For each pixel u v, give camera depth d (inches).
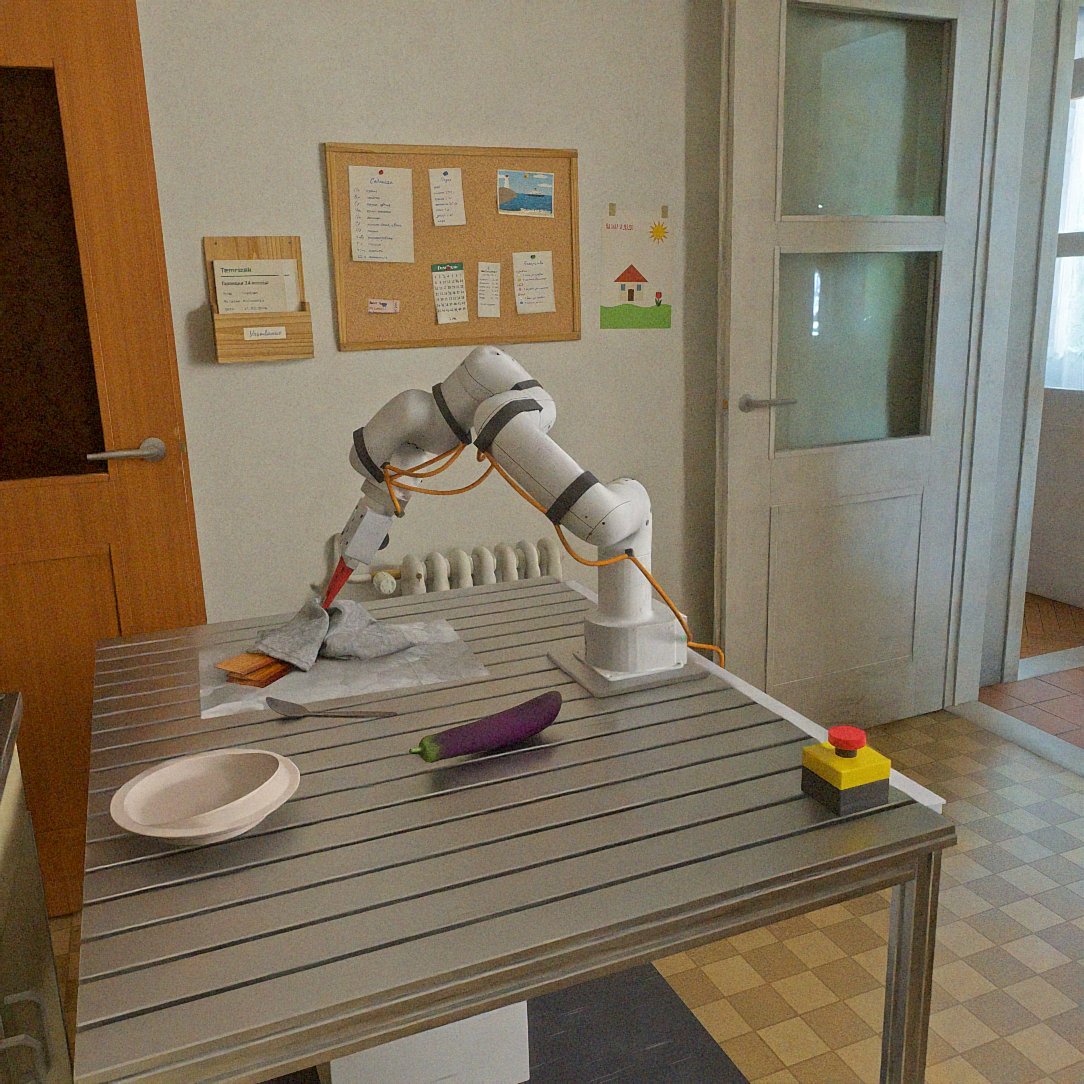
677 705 54.53
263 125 86.00
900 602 119.70
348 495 95.69
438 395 59.08
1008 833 98.46
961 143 109.17
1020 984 77.28
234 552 92.71
